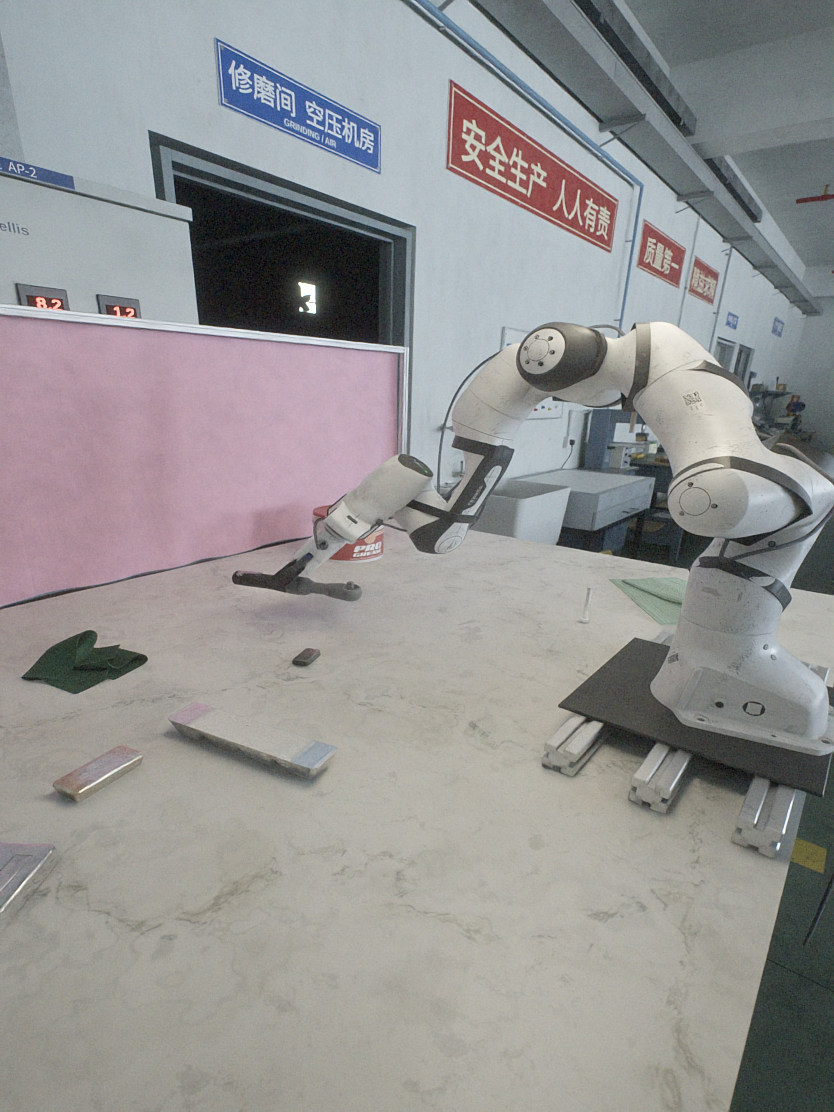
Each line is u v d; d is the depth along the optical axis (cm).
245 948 47.5
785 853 58.9
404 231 229.1
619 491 317.8
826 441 1092.5
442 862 56.7
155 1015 42.3
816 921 82.0
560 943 48.7
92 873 54.3
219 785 66.6
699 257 511.6
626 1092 38.4
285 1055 40.0
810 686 71.0
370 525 100.5
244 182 173.5
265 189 179.2
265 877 54.4
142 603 120.4
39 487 116.9
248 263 619.2
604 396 84.9
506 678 93.2
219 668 93.9
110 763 67.3
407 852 57.8
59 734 75.4
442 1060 40.0
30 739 74.2
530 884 54.4
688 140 376.4
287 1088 38.1
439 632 110.1
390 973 45.8
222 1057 39.8
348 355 170.0
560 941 48.8
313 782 67.6
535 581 141.1
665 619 118.8
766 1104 104.5
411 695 87.3
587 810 64.2
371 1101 37.6
